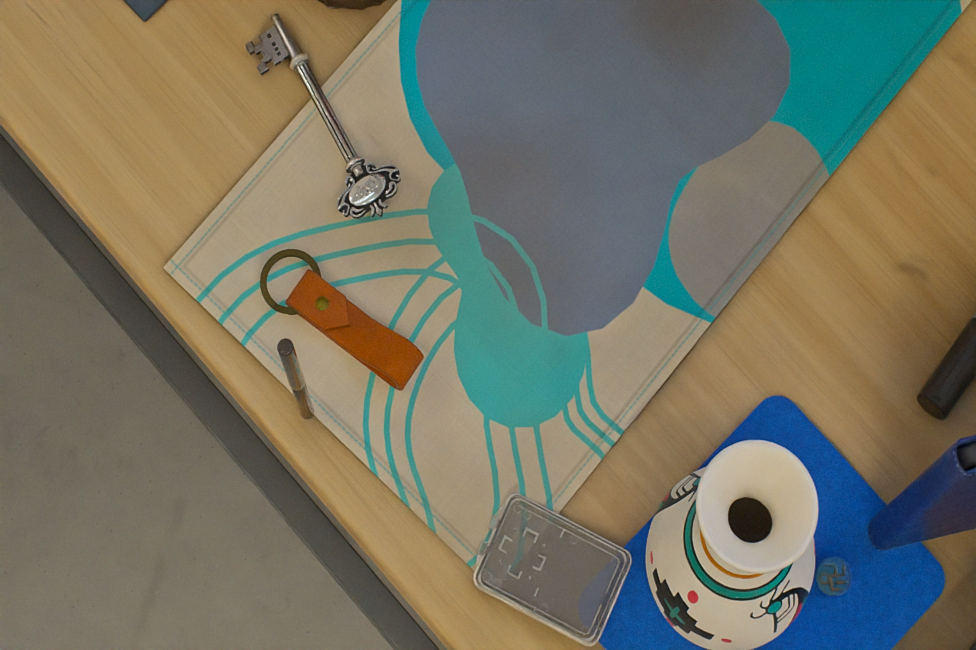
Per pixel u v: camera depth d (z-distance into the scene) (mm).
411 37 1199
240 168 1183
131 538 2046
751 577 1025
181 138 1187
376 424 1146
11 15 1203
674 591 1056
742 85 1195
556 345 1157
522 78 1194
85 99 1192
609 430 1146
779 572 1034
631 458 1146
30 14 1203
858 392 1157
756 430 1147
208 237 1170
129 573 2038
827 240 1177
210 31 1202
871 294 1170
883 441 1150
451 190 1178
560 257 1169
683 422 1152
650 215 1176
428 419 1147
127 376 2084
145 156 1184
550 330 1159
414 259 1168
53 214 1889
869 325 1166
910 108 1196
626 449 1148
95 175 1181
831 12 1206
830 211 1181
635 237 1173
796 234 1178
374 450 1142
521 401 1150
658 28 1202
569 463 1142
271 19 1205
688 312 1163
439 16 1202
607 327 1160
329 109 1181
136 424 2072
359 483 1141
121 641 2022
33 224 2120
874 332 1165
